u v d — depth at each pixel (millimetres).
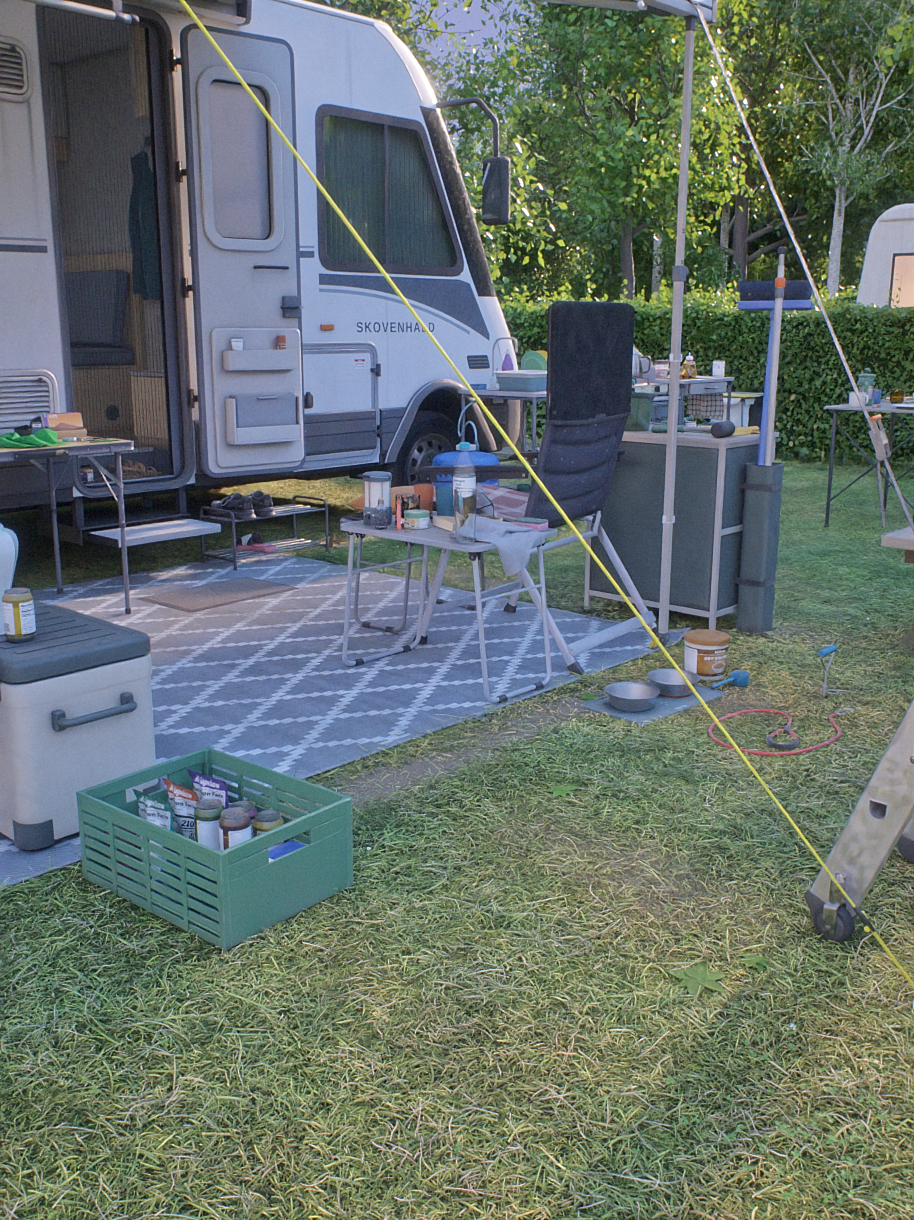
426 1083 1792
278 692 3681
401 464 6646
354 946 2187
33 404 4889
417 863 2525
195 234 5243
